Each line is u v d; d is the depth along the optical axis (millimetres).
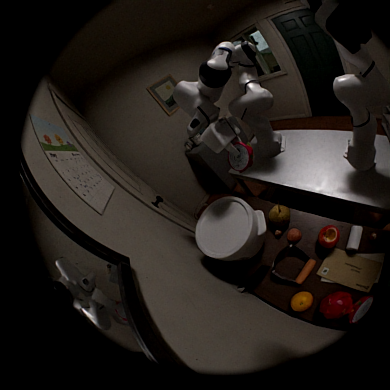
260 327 106
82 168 230
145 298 91
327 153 486
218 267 429
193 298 158
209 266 389
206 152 1421
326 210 677
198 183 1870
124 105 1025
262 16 798
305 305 141
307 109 1849
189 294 166
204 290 210
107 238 148
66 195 104
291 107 2058
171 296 132
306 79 1428
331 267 201
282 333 77
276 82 1816
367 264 112
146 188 1014
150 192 1001
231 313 148
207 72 275
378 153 270
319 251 268
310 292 186
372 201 222
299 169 539
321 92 1428
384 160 231
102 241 129
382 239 116
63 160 136
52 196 60
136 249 201
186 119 1606
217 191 2020
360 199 266
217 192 2003
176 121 1516
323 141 544
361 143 267
